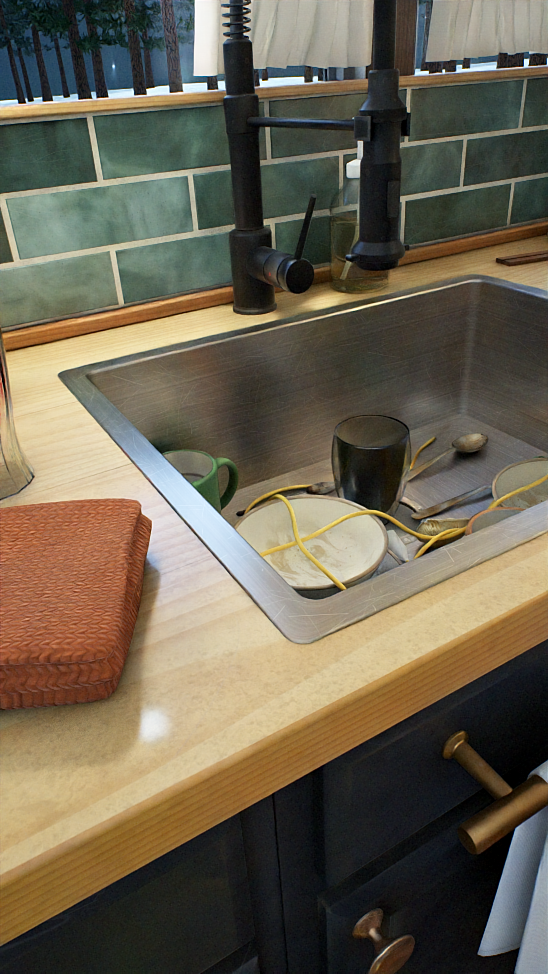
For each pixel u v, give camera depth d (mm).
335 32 805
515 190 1070
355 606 369
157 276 838
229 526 442
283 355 809
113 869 284
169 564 414
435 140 957
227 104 733
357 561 664
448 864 517
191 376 759
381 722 341
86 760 297
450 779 456
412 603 371
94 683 312
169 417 767
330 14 783
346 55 811
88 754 299
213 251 860
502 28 915
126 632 348
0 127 688
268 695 322
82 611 326
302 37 780
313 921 488
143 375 729
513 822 385
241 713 314
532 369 876
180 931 368
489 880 603
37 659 302
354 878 479
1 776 292
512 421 932
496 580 383
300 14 772
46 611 328
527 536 414
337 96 855
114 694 328
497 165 1030
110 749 301
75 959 331
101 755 298
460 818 513
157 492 488
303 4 766
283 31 769
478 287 913
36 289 773
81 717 317
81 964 335
